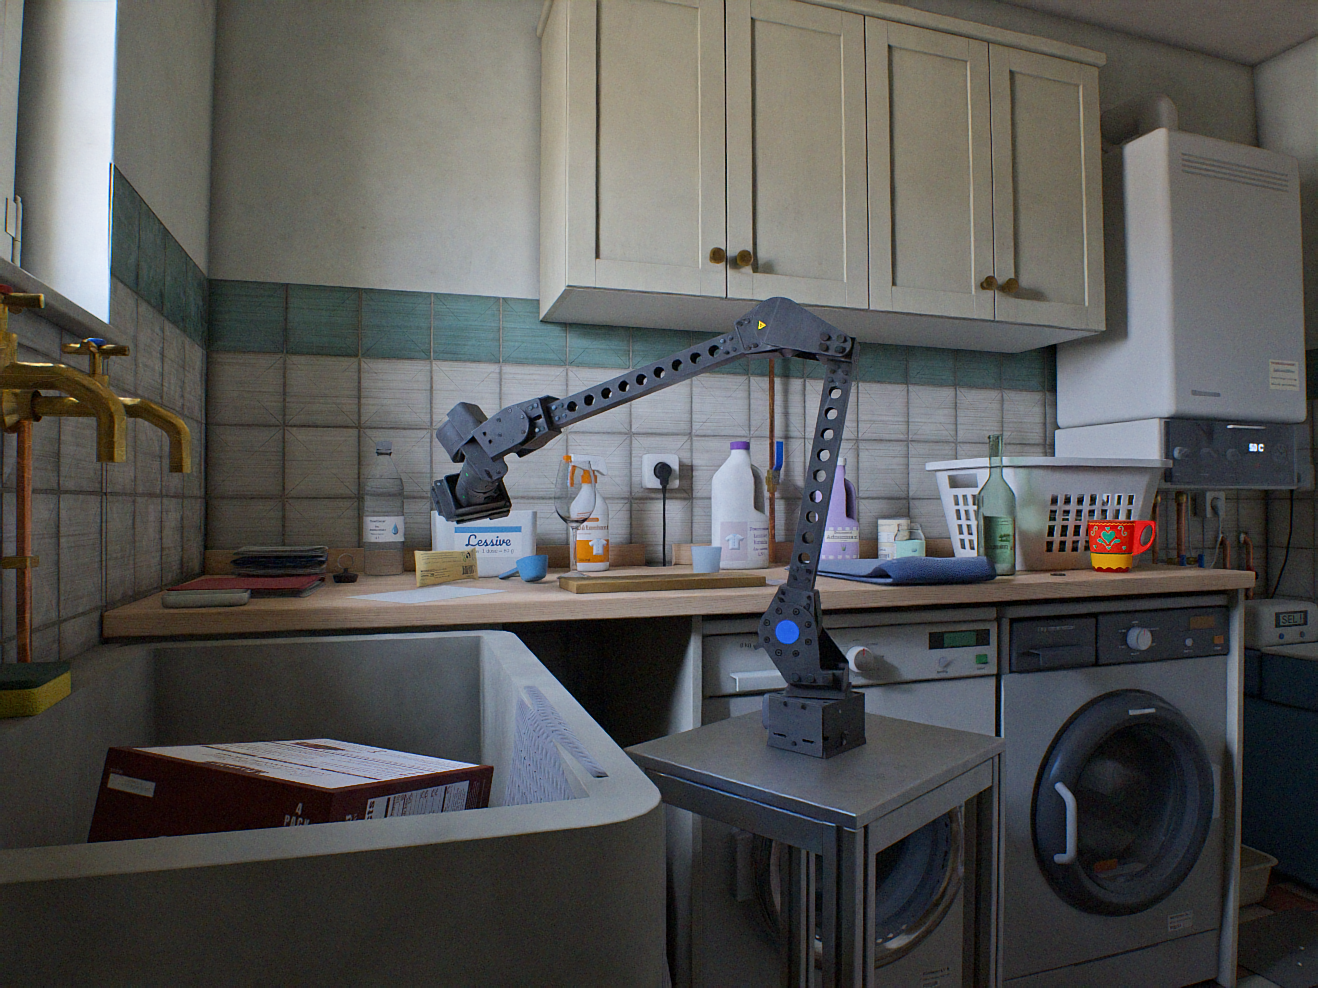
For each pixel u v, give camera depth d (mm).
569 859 472
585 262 1623
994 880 1081
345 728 1123
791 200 1766
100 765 862
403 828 468
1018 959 1584
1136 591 1614
